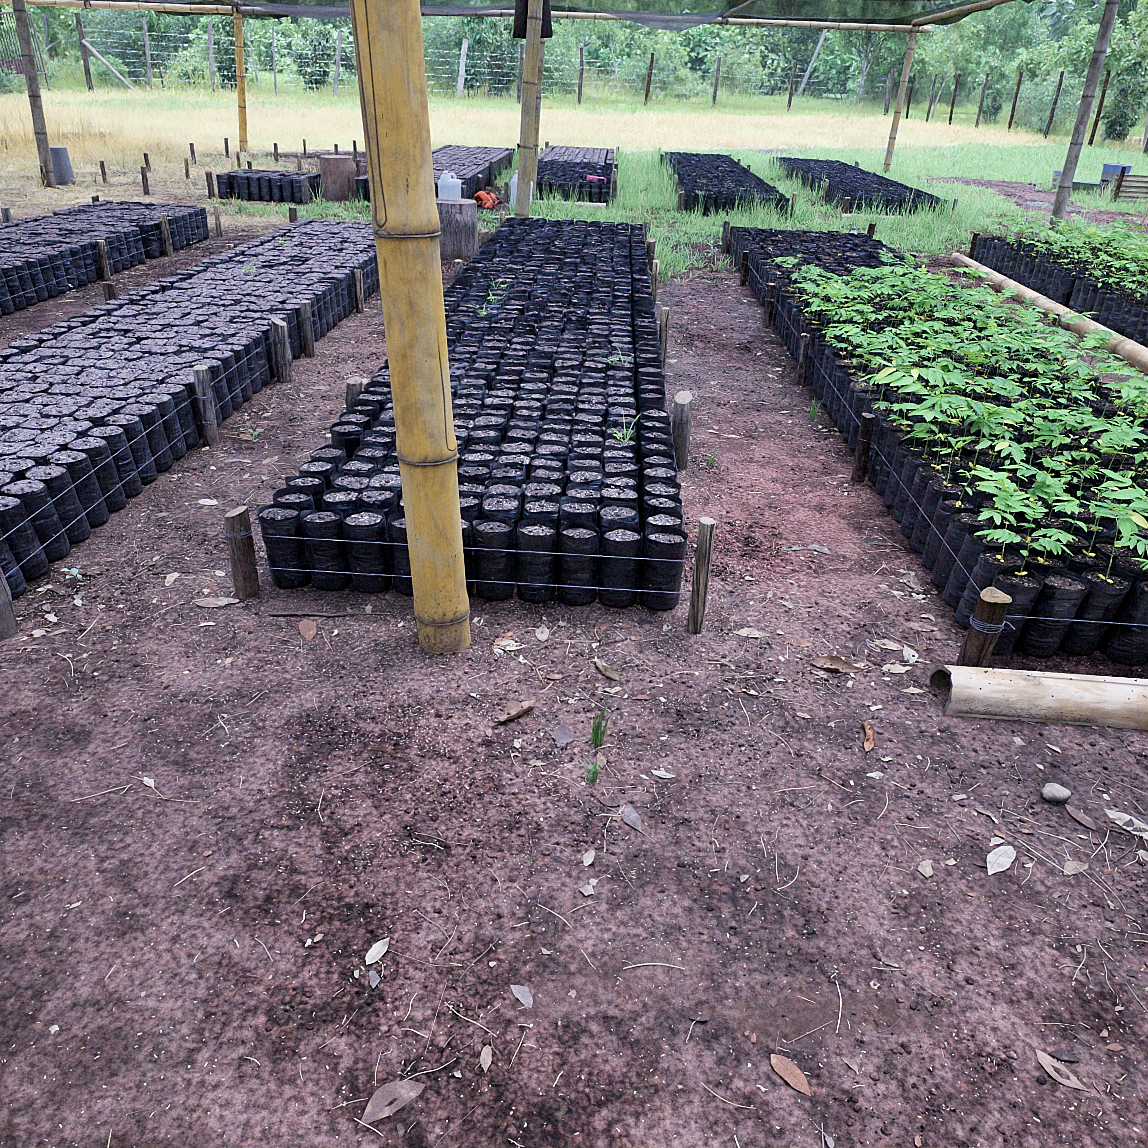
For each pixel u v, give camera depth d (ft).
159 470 8.381
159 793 4.728
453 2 34.239
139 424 7.862
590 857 4.477
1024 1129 3.387
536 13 19.968
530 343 10.795
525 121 20.890
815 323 12.088
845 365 10.413
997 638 5.841
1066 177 25.682
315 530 6.276
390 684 5.670
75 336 10.049
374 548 6.381
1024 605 5.954
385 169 4.562
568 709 5.504
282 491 6.717
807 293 14.149
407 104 4.438
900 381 7.669
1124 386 7.738
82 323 10.711
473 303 12.605
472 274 14.338
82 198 24.095
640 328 11.688
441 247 18.509
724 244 20.685
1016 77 155.270
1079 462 8.053
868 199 27.456
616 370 9.944
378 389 9.015
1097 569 6.164
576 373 9.744
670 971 3.920
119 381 8.759
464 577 5.884
